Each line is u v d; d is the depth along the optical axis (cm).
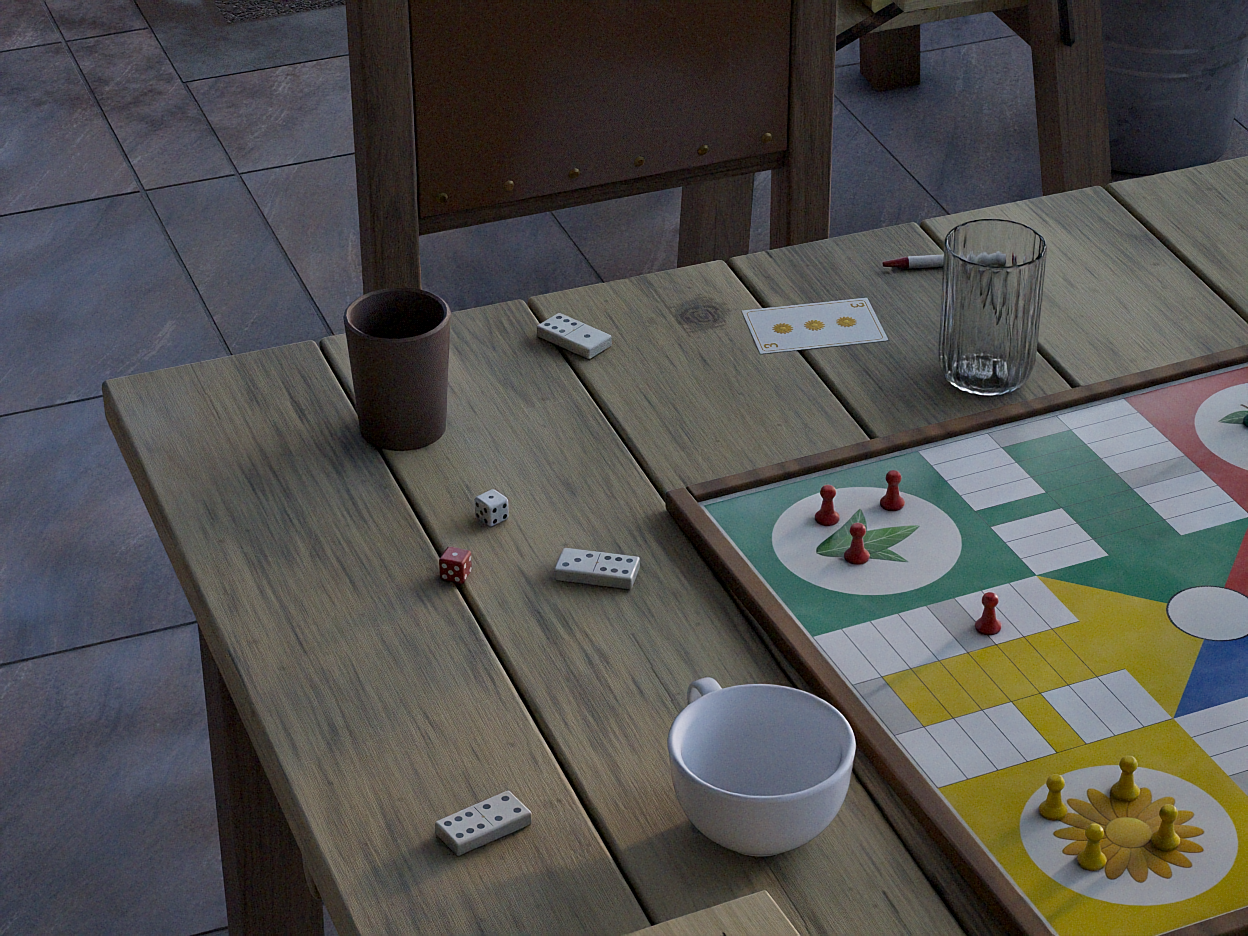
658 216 379.8
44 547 322.0
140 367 351.3
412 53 240.0
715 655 181.7
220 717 214.2
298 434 201.6
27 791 289.3
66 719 298.2
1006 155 392.5
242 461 199.0
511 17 241.4
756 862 166.5
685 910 163.3
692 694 171.4
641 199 383.4
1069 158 357.4
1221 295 216.2
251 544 191.3
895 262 218.5
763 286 217.1
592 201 253.9
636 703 178.0
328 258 371.6
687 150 253.7
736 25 249.2
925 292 216.3
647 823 169.2
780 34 251.1
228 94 407.5
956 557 188.2
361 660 181.5
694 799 163.6
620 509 194.3
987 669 178.9
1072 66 352.2
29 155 393.6
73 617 311.8
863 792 171.3
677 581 187.9
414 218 247.5
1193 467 196.3
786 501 193.3
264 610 185.6
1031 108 403.2
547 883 165.2
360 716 177.1
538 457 199.2
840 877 165.5
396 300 200.4
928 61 414.6
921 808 168.1
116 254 372.7
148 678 303.5
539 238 375.4
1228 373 205.6
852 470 196.2
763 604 183.5
